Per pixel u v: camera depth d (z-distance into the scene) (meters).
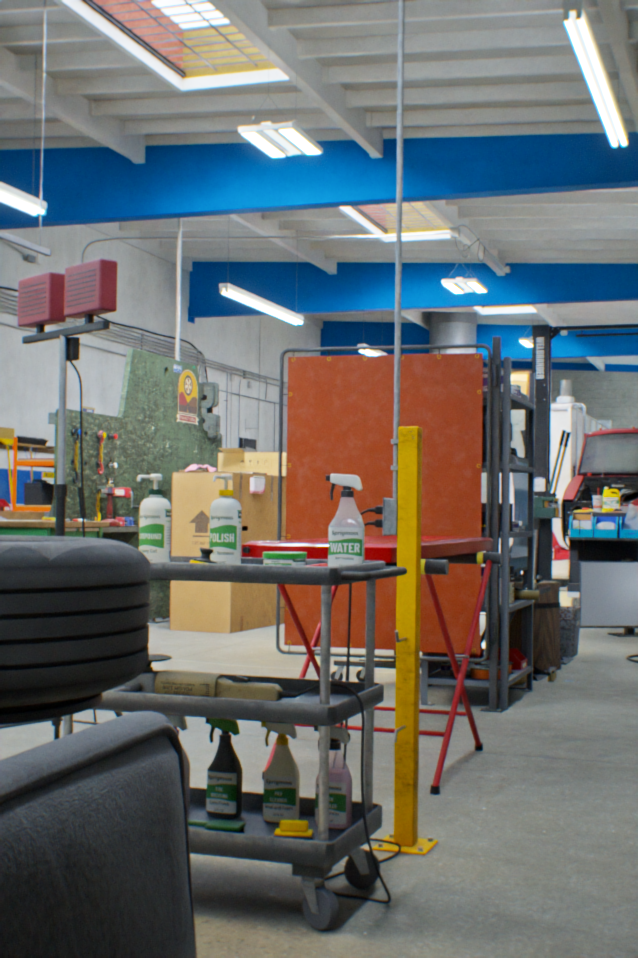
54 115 11.082
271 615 11.017
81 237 15.958
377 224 15.678
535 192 11.417
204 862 3.585
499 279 17.494
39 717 1.900
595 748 5.424
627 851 3.763
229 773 3.392
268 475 10.961
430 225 15.866
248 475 10.597
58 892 0.450
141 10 9.145
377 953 2.863
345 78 10.092
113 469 10.677
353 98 10.705
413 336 24.107
